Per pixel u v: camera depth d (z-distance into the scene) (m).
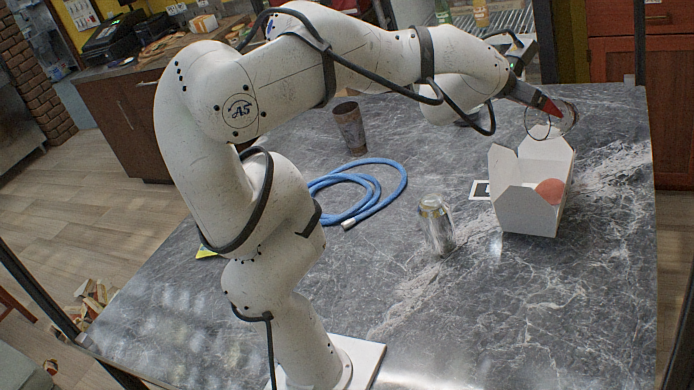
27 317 2.472
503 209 0.981
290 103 0.496
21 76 4.488
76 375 2.090
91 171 4.021
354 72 0.516
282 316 0.702
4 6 4.254
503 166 1.053
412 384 0.811
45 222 3.516
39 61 7.993
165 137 0.557
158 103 0.561
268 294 0.672
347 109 1.434
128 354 1.072
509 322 0.848
